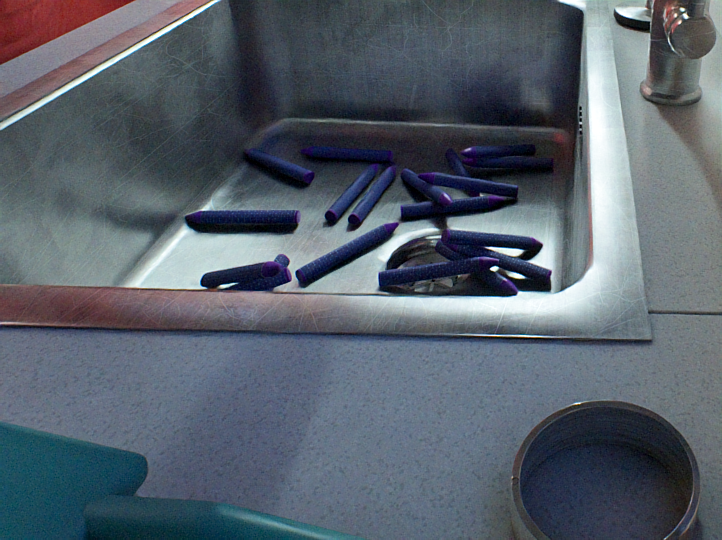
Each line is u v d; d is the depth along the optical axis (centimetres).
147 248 61.0
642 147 47.8
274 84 82.6
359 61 82.3
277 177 75.6
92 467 20.2
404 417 26.5
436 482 24.1
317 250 64.5
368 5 79.2
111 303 30.8
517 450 25.4
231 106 75.8
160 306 30.8
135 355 28.4
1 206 45.5
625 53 64.7
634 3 75.1
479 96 84.9
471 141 85.6
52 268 50.0
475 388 27.9
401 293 60.0
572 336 30.7
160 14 66.3
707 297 33.9
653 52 53.8
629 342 30.8
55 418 25.5
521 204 73.6
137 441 24.9
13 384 26.8
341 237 66.6
